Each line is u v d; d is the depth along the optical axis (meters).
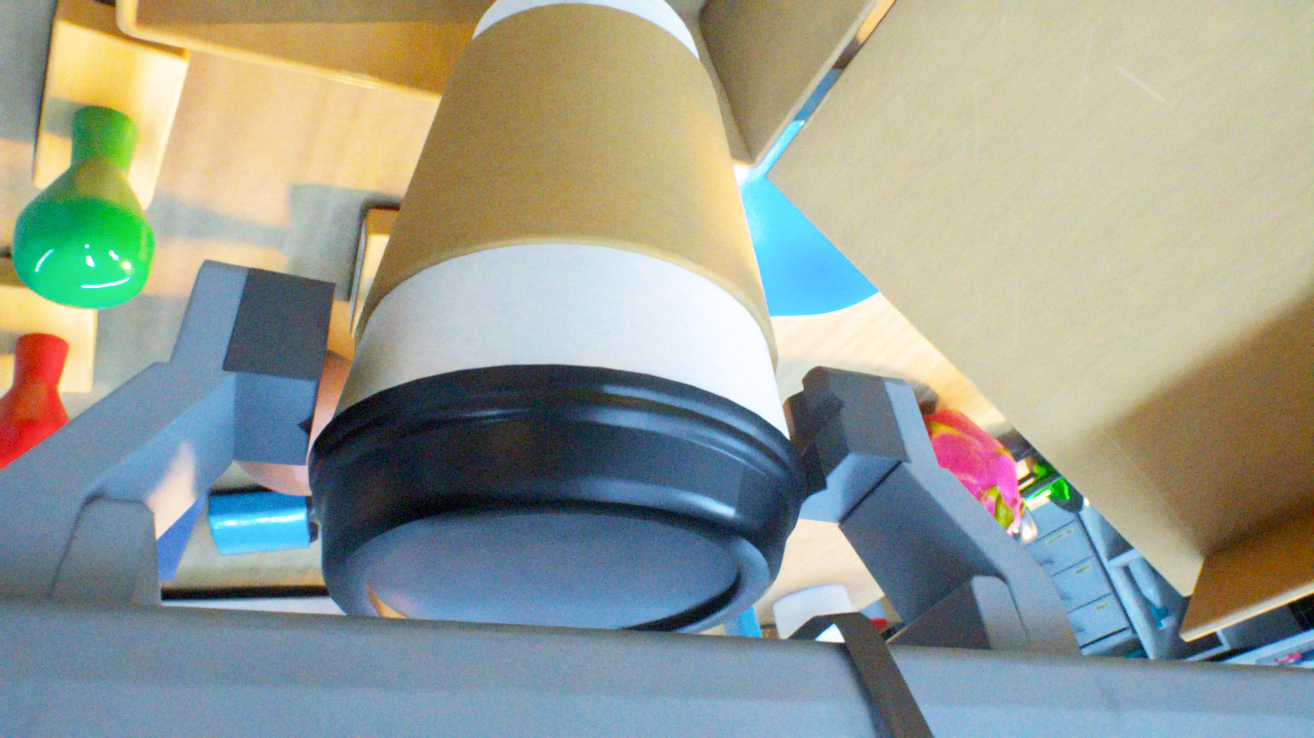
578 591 0.123
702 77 0.154
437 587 0.118
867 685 0.088
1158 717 0.100
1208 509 0.213
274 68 0.265
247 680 0.069
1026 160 0.205
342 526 0.103
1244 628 2.719
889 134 0.222
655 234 0.116
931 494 0.121
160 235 0.309
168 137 0.258
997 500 0.488
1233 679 0.109
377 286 0.121
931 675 0.093
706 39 0.271
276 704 0.068
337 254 0.336
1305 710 0.109
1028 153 0.204
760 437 0.108
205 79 0.263
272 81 0.268
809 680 0.087
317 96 0.276
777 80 0.237
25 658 0.064
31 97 0.256
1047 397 0.226
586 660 0.080
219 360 0.095
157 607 0.071
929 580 0.125
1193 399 0.205
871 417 0.127
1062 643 0.112
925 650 0.096
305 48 0.193
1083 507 0.611
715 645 0.086
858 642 0.091
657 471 0.099
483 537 0.107
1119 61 0.185
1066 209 0.204
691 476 0.101
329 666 0.072
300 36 0.194
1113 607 2.930
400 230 0.126
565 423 0.097
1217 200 0.185
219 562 0.533
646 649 0.083
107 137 0.239
